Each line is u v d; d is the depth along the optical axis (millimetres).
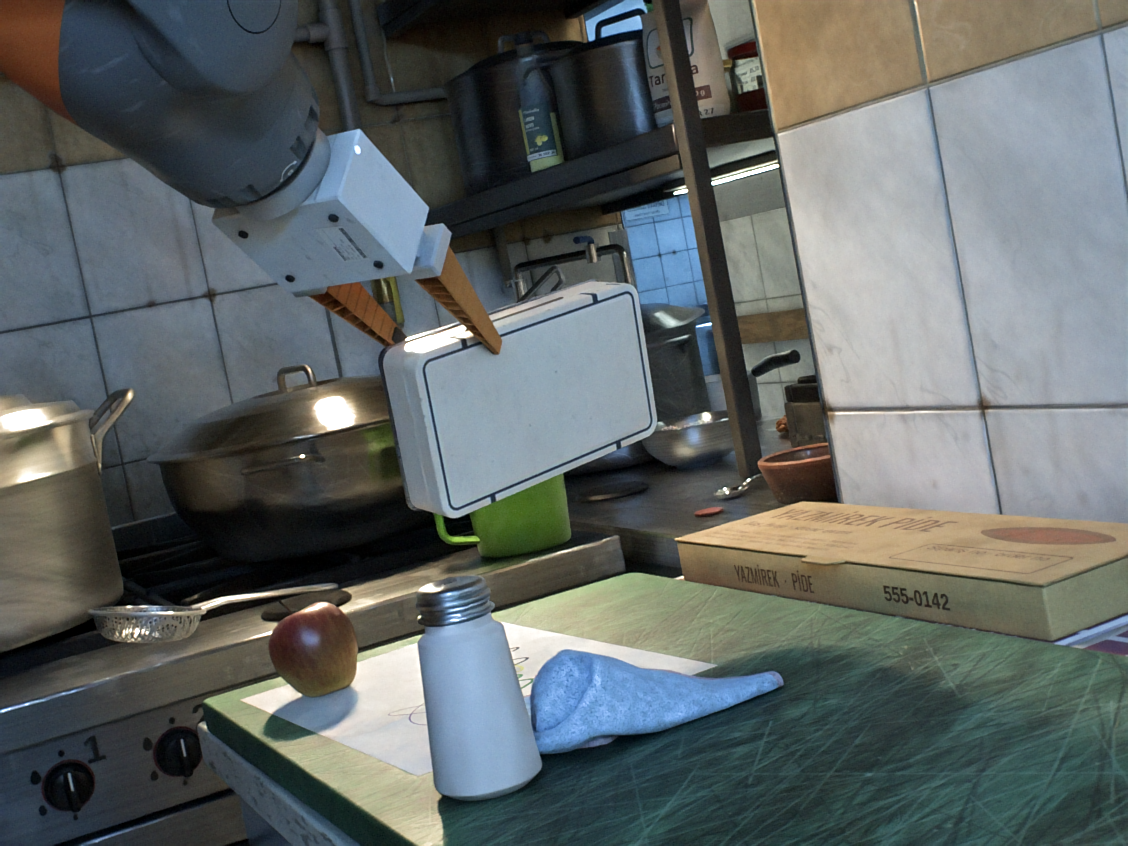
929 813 632
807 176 1344
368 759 866
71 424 1692
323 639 1019
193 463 1813
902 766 692
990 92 1122
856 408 1351
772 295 4530
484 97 2520
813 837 630
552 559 1693
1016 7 1082
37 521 1618
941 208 1196
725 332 1955
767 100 1376
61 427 1670
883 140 1242
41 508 1625
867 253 1291
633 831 676
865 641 912
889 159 1240
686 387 2339
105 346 2582
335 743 913
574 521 1894
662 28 1932
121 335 2594
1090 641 882
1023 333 1143
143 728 1526
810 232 1357
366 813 774
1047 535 1019
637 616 1093
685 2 2045
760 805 678
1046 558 956
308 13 2748
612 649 1010
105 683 1480
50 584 1622
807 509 1290
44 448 1640
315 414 1799
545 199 2339
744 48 2311
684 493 1948
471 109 2542
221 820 1551
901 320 1269
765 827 651
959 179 1171
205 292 2659
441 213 2715
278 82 795
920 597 1000
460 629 753
